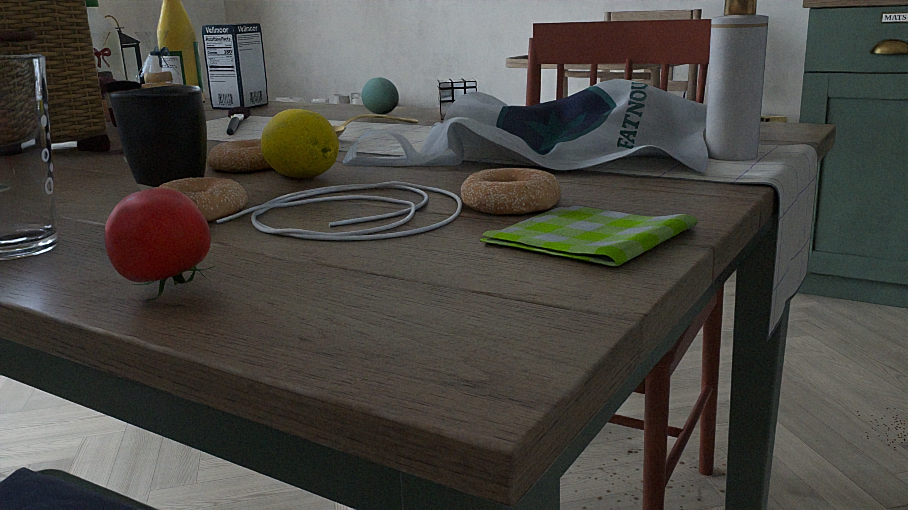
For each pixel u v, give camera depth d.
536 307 0.459
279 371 0.391
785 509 1.468
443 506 0.402
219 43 1.410
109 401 0.590
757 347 1.067
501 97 3.378
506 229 0.602
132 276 0.486
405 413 0.346
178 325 0.454
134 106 0.712
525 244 0.563
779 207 0.721
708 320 1.455
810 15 2.252
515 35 3.265
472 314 0.453
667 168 0.809
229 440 0.523
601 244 0.542
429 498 0.406
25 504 0.739
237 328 0.446
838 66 2.249
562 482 1.577
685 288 0.502
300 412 0.376
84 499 0.744
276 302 0.483
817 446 1.666
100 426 1.863
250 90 1.441
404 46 3.569
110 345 0.449
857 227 2.345
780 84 2.778
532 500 0.406
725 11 0.809
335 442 0.368
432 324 0.441
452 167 0.860
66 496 0.750
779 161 0.813
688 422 1.376
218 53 1.417
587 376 0.375
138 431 1.834
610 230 0.589
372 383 0.375
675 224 0.575
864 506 1.468
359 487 0.466
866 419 1.763
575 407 0.365
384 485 0.454
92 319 0.468
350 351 0.410
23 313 0.492
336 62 3.800
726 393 1.901
